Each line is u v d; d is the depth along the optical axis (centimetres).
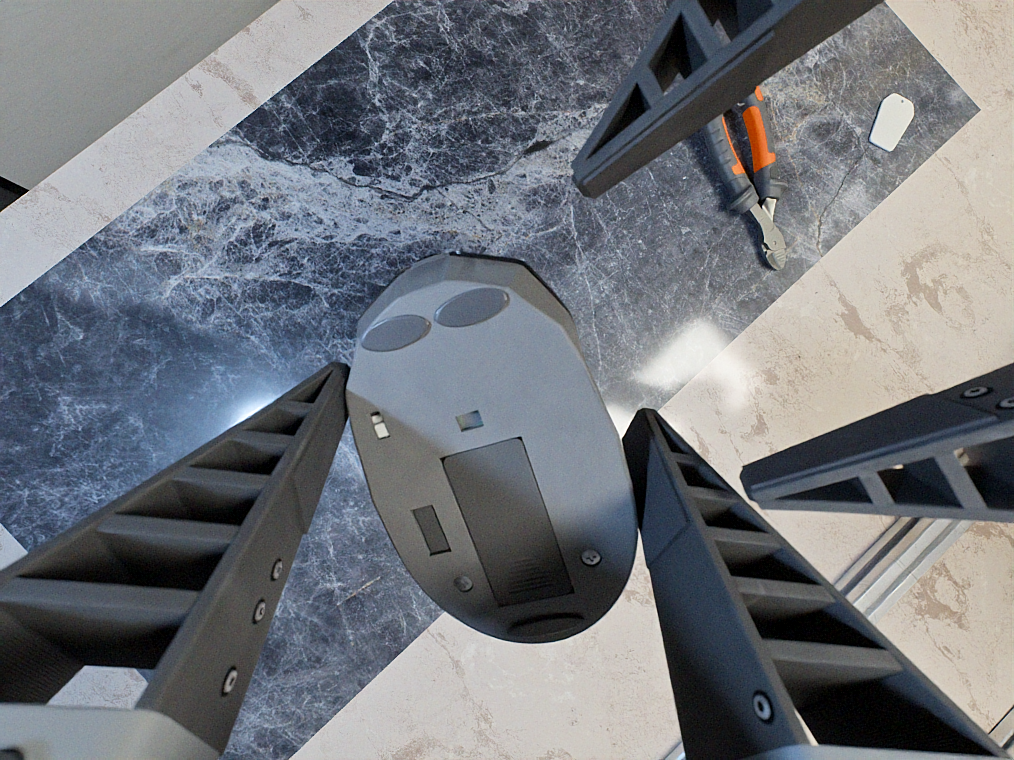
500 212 43.5
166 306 41.0
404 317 9.5
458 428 10.3
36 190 41.0
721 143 42.5
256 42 42.9
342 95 43.0
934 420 7.8
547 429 10.0
